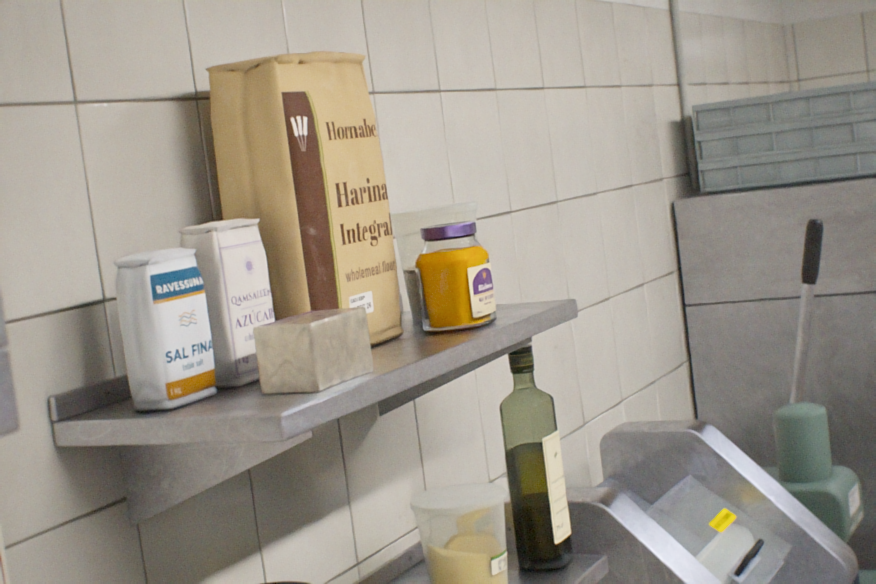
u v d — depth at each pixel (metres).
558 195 2.497
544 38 2.493
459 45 2.186
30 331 1.323
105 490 1.399
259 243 1.452
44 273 1.345
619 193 2.776
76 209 1.391
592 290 2.610
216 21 1.623
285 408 1.237
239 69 1.494
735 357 3.024
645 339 2.850
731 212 2.985
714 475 2.278
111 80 1.451
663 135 3.048
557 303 1.795
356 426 1.833
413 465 1.961
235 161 1.497
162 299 1.301
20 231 1.320
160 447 1.390
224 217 1.516
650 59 3.009
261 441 1.224
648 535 1.902
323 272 1.501
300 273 1.479
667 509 2.141
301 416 1.238
